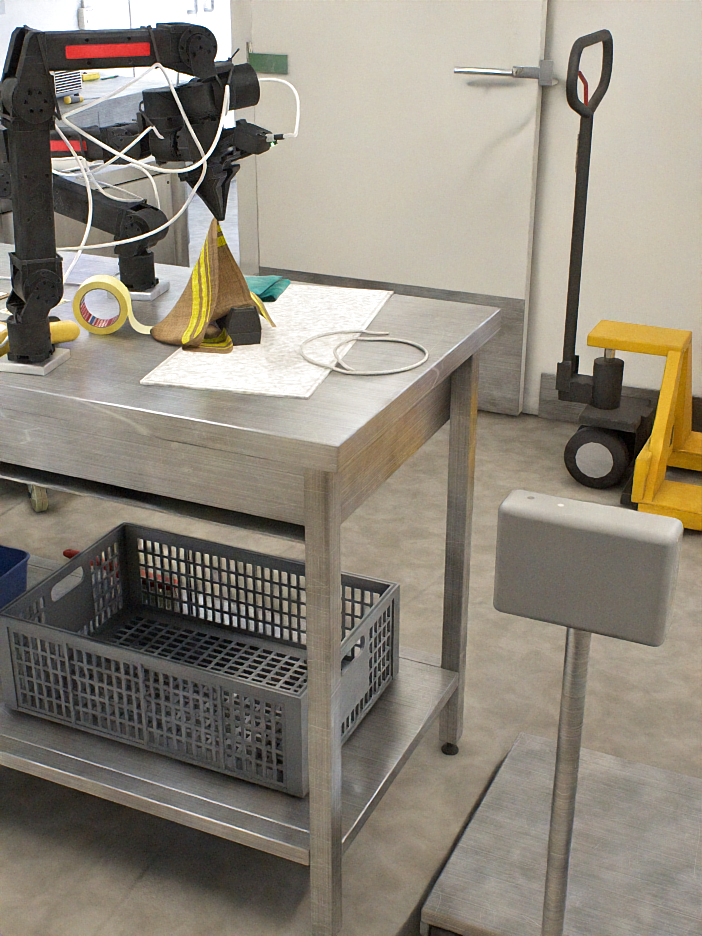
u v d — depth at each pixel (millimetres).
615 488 3576
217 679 2009
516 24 3580
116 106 5241
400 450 1988
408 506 3473
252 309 1906
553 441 3886
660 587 1495
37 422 1922
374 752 2150
